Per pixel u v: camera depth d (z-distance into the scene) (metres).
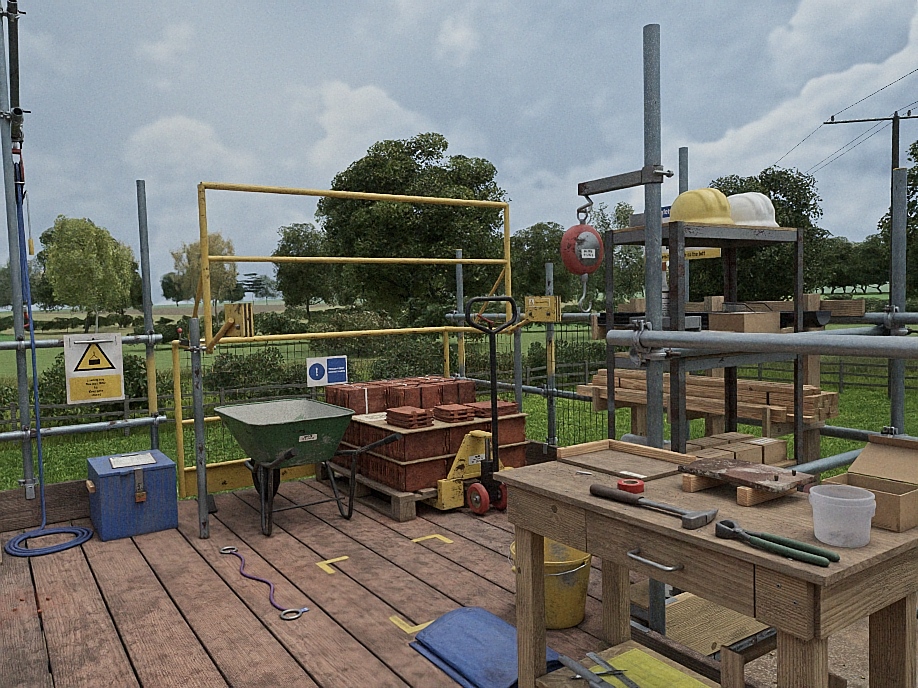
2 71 3.918
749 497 1.538
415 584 3.055
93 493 3.960
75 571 3.331
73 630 2.717
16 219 3.986
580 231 2.340
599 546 1.597
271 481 3.651
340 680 2.295
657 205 2.099
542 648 1.873
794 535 1.348
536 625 1.859
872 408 21.979
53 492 4.089
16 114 3.992
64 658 2.500
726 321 2.666
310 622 2.719
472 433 4.099
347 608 2.834
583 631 2.602
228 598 2.966
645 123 2.099
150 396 4.398
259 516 4.113
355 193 4.153
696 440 2.793
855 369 32.529
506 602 2.848
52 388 20.281
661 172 2.076
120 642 2.607
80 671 2.406
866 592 1.282
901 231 2.927
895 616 1.408
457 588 3.000
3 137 3.934
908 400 23.786
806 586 1.195
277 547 3.575
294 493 4.590
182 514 4.198
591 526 1.615
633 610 2.553
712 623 2.393
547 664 2.239
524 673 1.893
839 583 1.230
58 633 2.696
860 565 1.210
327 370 4.966
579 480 1.792
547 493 1.714
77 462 17.452
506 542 3.552
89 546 3.676
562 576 2.562
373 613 2.782
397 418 4.136
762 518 1.453
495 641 2.373
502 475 1.865
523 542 1.864
